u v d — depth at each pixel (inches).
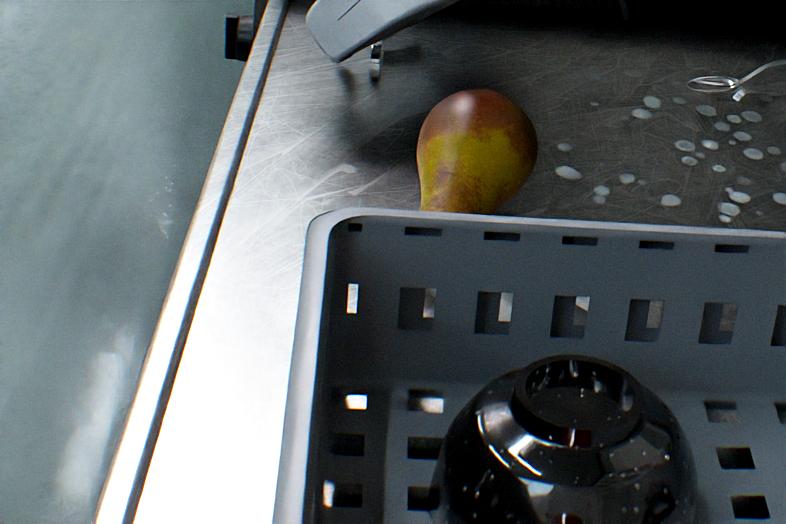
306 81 40.60
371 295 27.07
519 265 27.23
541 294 27.52
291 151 36.77
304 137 37.56
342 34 38.21
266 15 43.84
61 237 93.18
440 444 27.08
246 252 32.18
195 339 28.93
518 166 34.33
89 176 100.83
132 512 23.89
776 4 72.63
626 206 36.57
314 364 22.18
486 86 41.93
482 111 34.23
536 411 23.80
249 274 31.39
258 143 36.90
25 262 89.89
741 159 39.84
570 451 23.56
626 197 37.00
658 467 23.84
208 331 29.25
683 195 37.50
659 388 28.62
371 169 36.51
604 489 23.21
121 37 122.60
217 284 30.85
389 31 39.91
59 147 103.91
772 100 43.72
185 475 25.18
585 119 40.83
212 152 106.64
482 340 27.72
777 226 36.65
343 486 25.59
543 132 39.73
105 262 91.36
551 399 24.63
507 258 27.14
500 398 24.68
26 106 108.85
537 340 27.87
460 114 34.12
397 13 37.66
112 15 126.48
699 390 28.76
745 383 28.85
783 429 28.28
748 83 44.64
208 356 28.49
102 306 86.95
